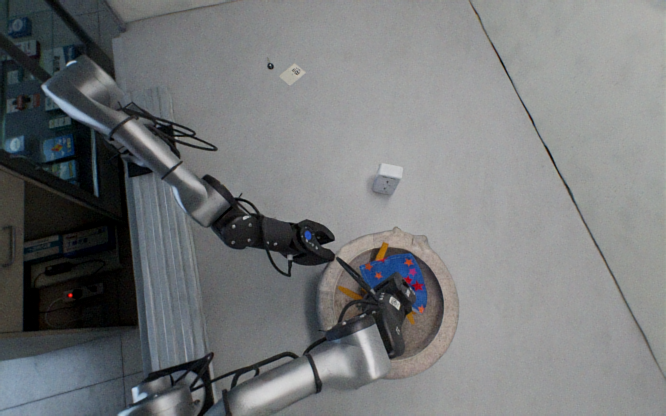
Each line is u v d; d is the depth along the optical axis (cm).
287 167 90.9
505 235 85.5
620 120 71.0
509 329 78.6
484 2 103.1
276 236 61.0
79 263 165.4
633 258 76.2
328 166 91.0
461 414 73.3
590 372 76.0
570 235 85.6
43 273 165.5
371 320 38.6
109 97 45.5
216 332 78.1
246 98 97.4
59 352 159.1
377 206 87.6
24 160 119.9
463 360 76.6
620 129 71.3
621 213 76.2
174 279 77.7
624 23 65.5
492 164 91.5
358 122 95.2
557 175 90.6
